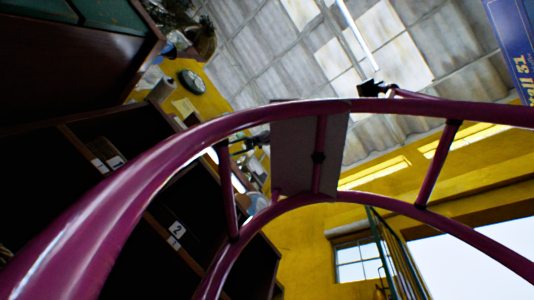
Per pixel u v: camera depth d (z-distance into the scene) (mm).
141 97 1081
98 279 104
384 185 3119
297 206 641
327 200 664
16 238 520
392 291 1227
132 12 481
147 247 563
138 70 571
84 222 116
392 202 619
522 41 1474
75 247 103
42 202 589
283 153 648
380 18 3462
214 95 1725
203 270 560
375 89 868
